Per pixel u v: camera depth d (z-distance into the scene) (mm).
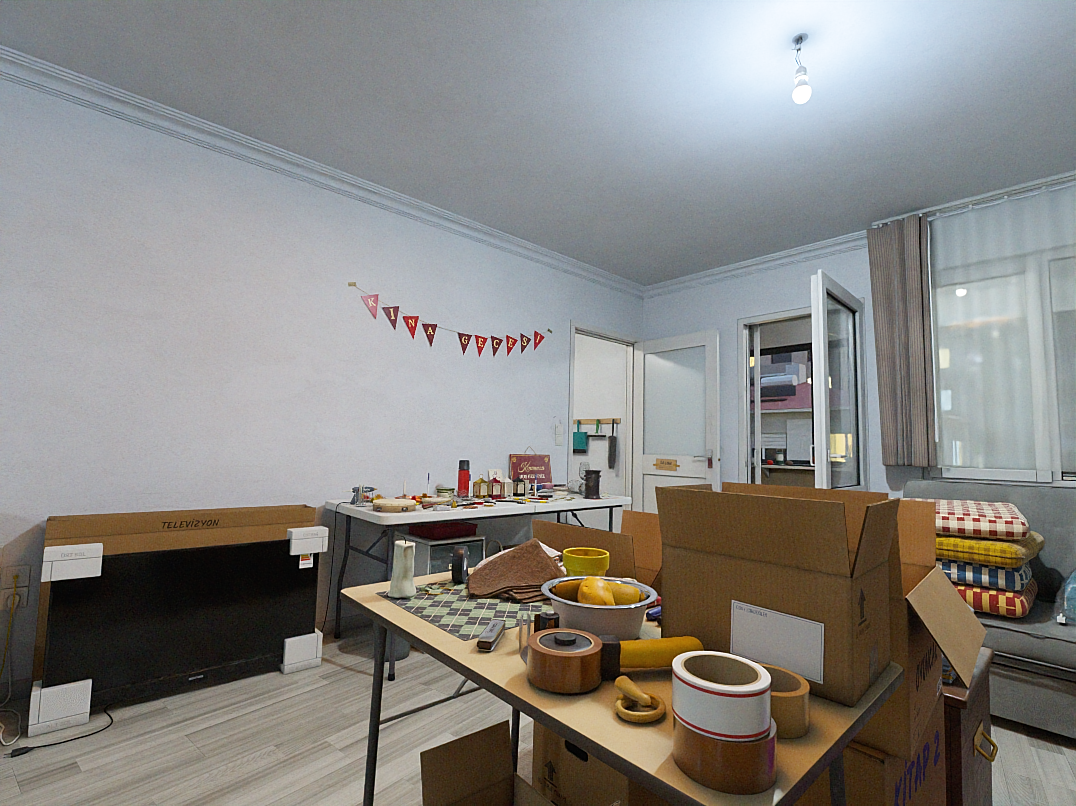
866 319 3474
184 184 2449
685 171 2779
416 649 2631
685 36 1864
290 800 1484
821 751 559
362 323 3022
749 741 492
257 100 2278
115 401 2239
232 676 2258
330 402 2875
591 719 617
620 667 732
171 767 1611
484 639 816
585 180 2905
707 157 2639
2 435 1995
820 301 2889
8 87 2045
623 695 650
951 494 2637
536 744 1455
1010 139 2390
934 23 1761
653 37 1874
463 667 763
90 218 2207
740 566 777
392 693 2156
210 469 2470
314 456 2803
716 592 800
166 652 2032
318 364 2840
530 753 1757
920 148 2492
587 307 4367
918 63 1948
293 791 1523
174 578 2063
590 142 2540
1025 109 2178
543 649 699
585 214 3329
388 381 3116
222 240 2549
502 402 3701
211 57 2021
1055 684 1853
